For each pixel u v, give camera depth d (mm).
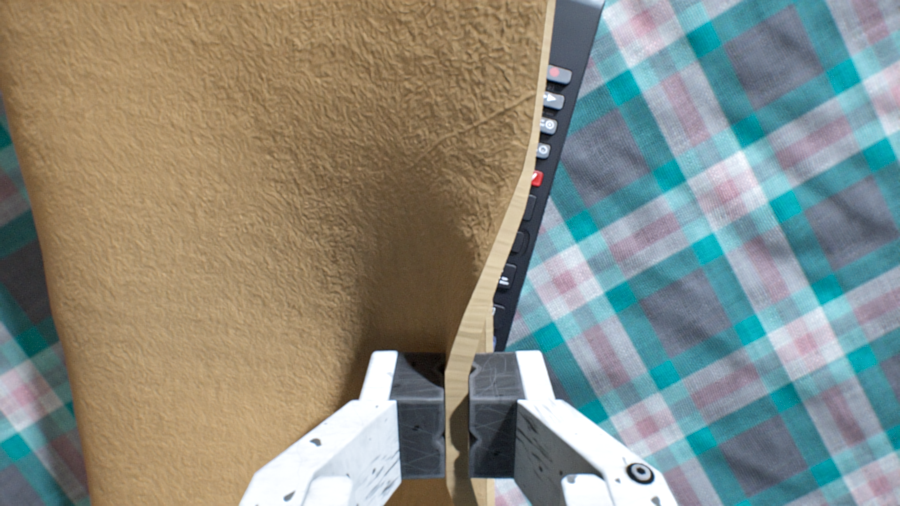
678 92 156
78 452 175
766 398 171
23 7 100
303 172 97
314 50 86
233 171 101
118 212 110
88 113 104
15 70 106
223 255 109
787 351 169
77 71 101
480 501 122
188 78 96
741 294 166
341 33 83
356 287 104
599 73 156
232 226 106
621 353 169
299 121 93
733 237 163
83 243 114
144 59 97
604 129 158
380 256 98
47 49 101
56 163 109
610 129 158
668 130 158
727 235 163
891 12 153
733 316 167
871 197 161
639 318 167
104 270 114
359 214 96
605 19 153
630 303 167
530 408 80
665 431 173
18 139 113
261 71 91
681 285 166
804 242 163
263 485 64
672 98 157
